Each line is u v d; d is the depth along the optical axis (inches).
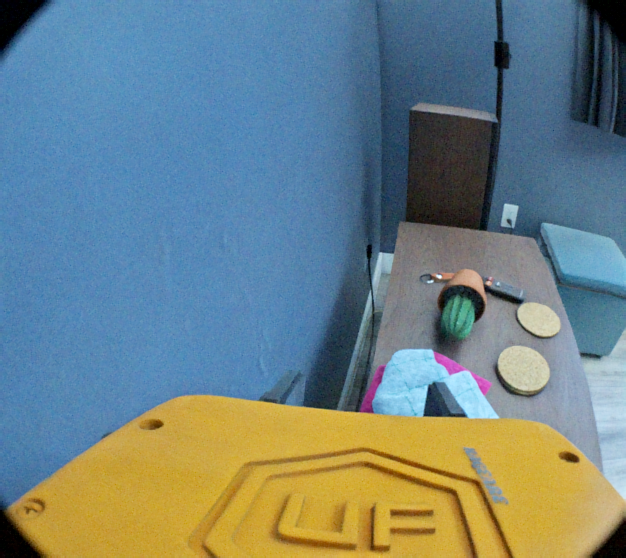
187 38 7.78
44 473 4.78
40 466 4.72
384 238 67.35
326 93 21.86
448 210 38.23
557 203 51.87
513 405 17.68
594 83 33.54
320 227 24.38
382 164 58.70
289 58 14.97
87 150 5.77
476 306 22.87
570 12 30.45
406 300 26.47
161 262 8.93
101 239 6.68
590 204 49.21
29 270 4.83
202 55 8.70
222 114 10.60
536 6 32.65
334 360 35.40
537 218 54.98
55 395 5.47
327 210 25.73
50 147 4.80
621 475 27.91
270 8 11.89
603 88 33.50
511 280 27.51
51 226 5.25
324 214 25.03
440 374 17.90
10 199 4.16
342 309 36.26
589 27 29.15
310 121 19.46
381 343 23.06
